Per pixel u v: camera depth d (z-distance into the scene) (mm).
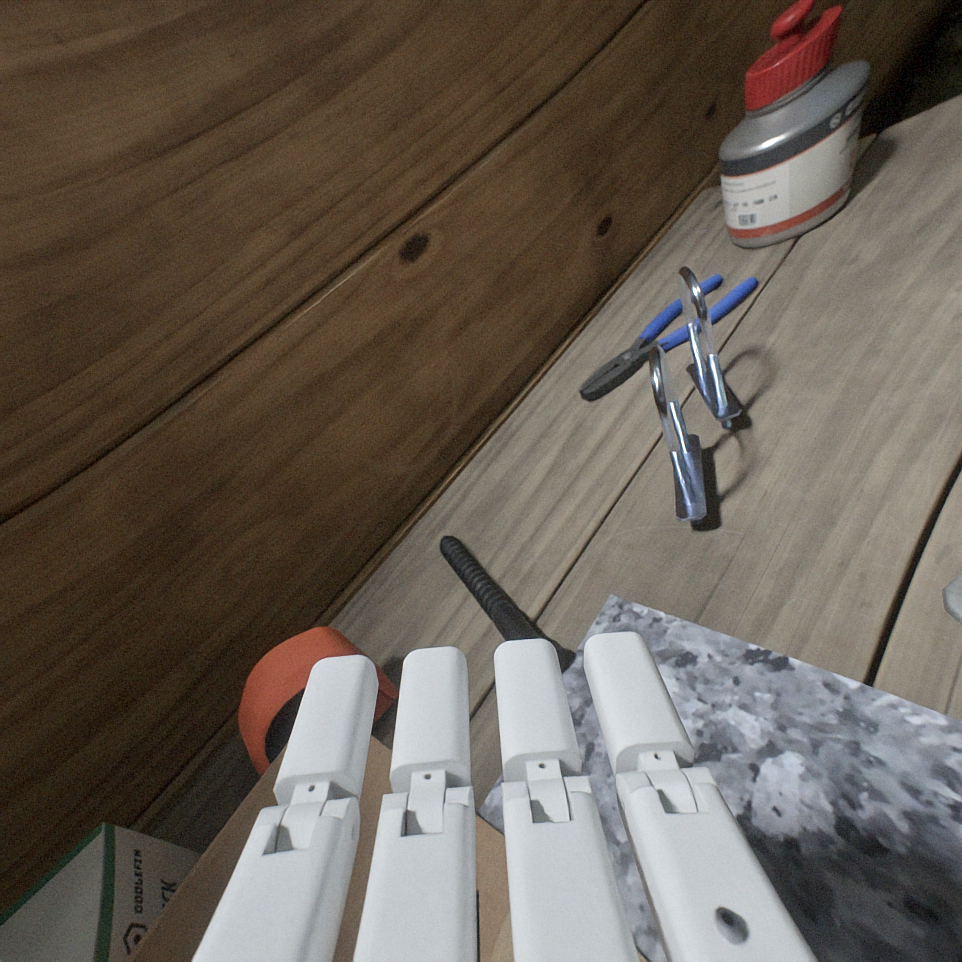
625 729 100
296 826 90
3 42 297
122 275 323
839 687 234
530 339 565
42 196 302
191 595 377
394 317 449
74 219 309
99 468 331
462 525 417
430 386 486
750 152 466
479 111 474
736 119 770
